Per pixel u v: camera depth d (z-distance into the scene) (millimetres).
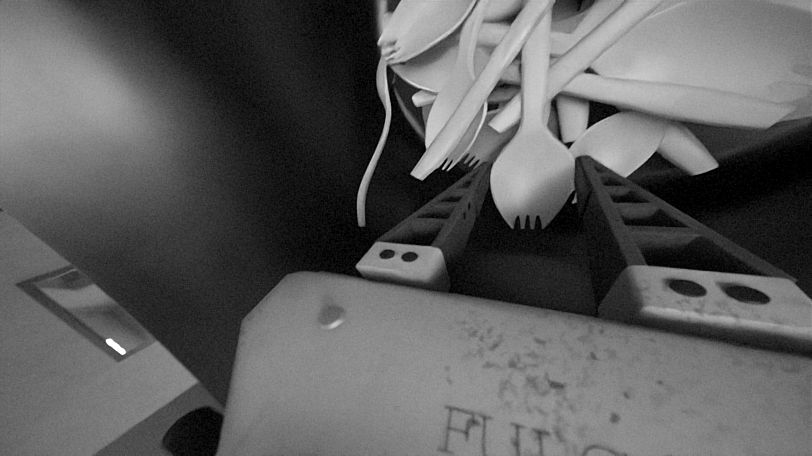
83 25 98
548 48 92
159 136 121
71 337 1457
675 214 61
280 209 145
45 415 1318
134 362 1548
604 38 84
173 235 123
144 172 120
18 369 1327
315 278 63
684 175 132
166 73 117
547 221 124
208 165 133
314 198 156
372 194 171
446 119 142
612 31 82
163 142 122
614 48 89
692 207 116
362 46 170
